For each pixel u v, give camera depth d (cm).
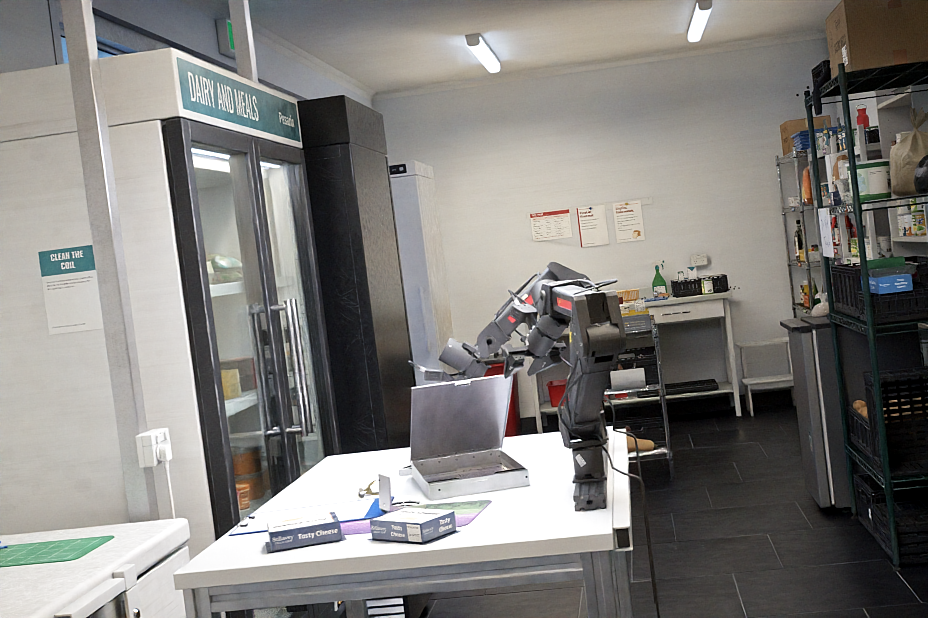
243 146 361.4
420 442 296.5
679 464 754.2
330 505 276.9
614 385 715.0
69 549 273.2
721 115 942.5
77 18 301.3
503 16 720.6
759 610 453.4
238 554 240.7
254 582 229.3
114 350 304.2
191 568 233.5
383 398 454.0
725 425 878.3
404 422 487.8
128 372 304.1
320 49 754.0
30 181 317.7
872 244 650.9
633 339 958.9
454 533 235.9
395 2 645.1
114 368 304.5
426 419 288.3
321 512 270.0
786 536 553.5
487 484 272.4
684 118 946.0
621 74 950.2
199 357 314.4
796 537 549.6
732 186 944.1
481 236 969.5
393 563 226.1
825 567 497.8
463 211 970.3
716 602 469.6
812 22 886.6
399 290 510.2
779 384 901.4
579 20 764.2
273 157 391.8
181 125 312.1
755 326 947.1
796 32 925.9
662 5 747.7
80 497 320.2
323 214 451.7
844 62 486.2
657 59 945.9
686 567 523.3
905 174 519.9
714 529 582.6
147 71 312.5
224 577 229.9
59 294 318.1
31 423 320.9
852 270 514.7
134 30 508.5
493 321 306.7
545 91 957.9
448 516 235.2
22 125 317.2
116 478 318.8
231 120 353.4
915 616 425.4
